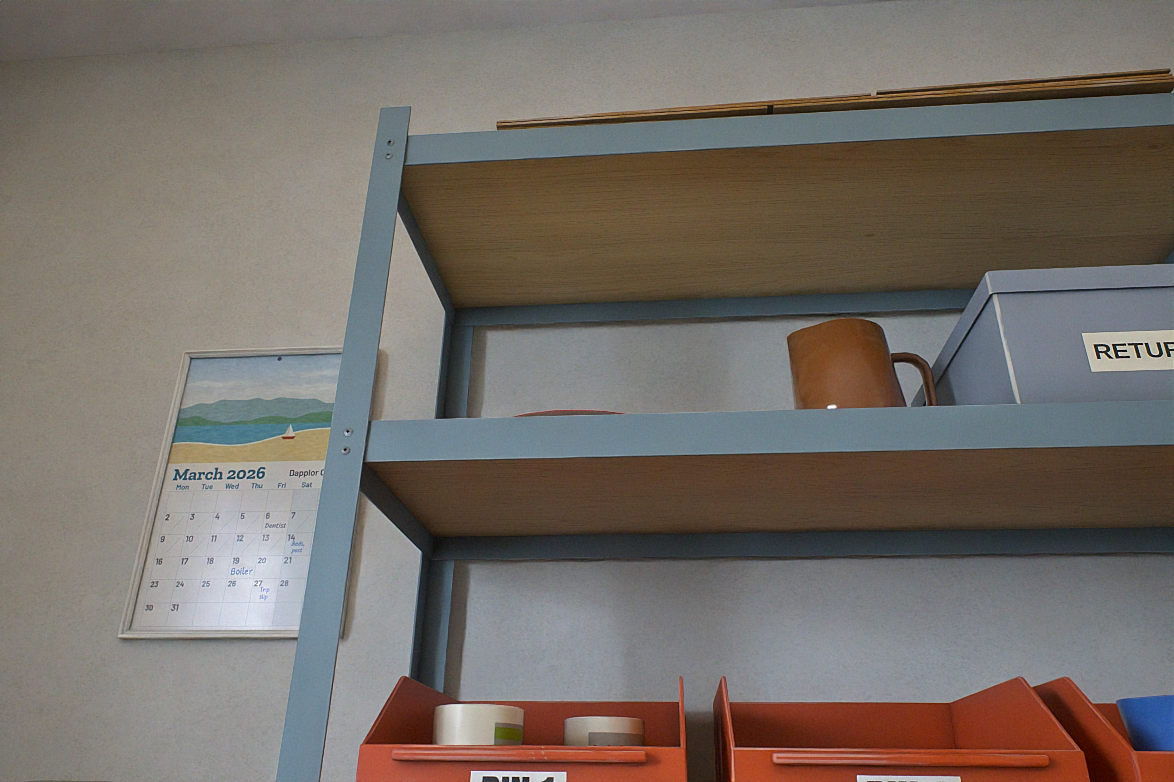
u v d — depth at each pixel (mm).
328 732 1029
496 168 966
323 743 669
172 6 1481
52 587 1141
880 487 904
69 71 1567
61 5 1482
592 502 962
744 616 1042
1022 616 1013
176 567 1127
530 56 1475
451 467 868
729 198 1008
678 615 1050
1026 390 772
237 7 1481
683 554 1055
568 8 1474
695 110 912
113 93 1531
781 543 1050
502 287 1189
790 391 1163
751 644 1028
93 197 1430
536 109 1422
